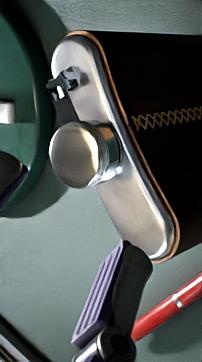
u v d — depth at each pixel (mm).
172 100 257
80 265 400
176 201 227
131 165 225
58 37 377
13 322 454
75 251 401
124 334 162
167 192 226
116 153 219
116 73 232
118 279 176
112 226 377
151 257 227
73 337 170
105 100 228
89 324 165
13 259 441
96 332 165
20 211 427
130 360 158
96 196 381
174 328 361
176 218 222
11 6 397
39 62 380
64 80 226
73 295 409
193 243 236
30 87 377
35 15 386
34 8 385
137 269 182
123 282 175
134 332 363
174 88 261
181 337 359
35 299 434
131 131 228
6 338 445
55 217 407
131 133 228
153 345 373
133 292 176
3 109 383
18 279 442
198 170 249
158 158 233
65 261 408
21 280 440
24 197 422
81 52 230
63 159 223
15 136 390
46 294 426
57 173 226
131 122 229
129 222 230
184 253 347
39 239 420
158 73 255
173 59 267
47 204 409
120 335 161
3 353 460
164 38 270
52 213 408
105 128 220
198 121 267
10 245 440
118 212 233
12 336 449
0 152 183
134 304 174
